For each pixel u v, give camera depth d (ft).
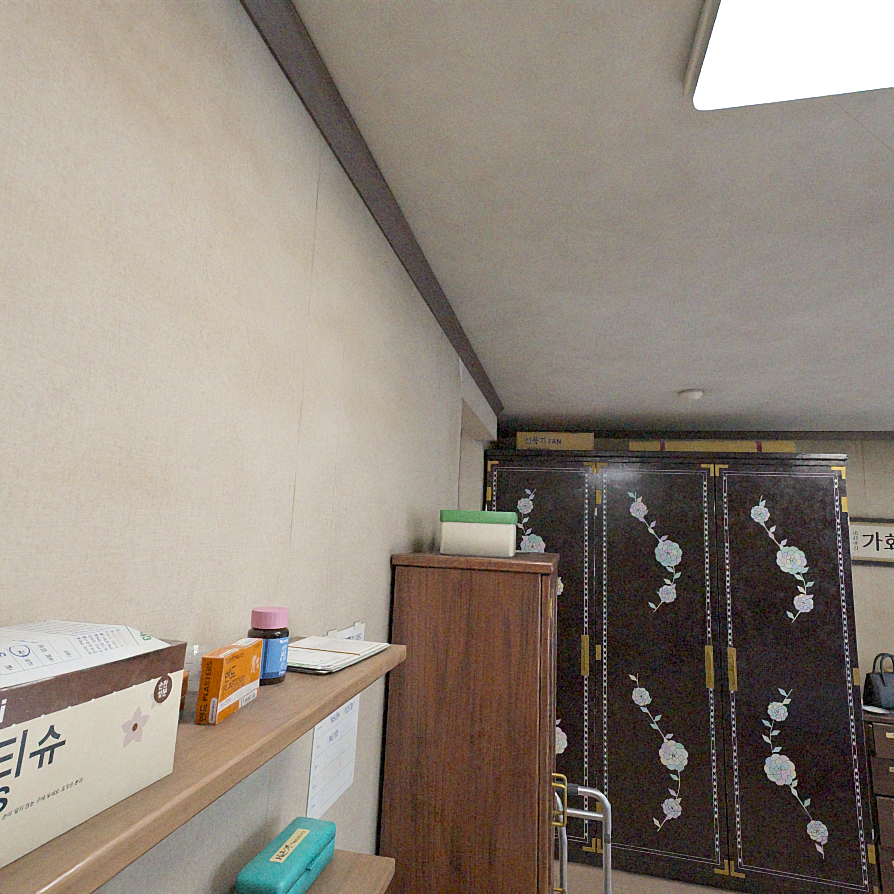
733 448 10.574
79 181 1.660
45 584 1.564
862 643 10.980
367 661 2.441
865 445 11.464
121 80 1.813
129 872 1.887
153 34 1.949
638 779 9.577
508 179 3.785
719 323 6.115
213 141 2.258
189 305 2.119
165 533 2.008
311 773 3.154
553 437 11.012
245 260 2.474
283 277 2.794
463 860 4.055
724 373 7.900
